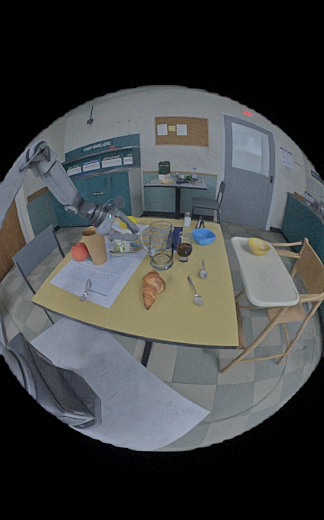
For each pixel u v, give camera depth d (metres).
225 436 0.436
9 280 1.633
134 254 0.702
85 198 2.286
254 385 0.784
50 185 0.276
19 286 1.553
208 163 2.129
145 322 0.451
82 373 0.348
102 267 0.639
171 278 0.587
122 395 0.313
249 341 1.087
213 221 2.749
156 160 2.250
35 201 1.953
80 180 2.084
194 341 0.401
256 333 1.132
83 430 0.170
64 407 0.135
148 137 1.986
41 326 1.166
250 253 0.697
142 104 1.496
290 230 2.049
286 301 0.456
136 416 0.264
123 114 1.666
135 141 2.036
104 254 0.637
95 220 0.418
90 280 0.560
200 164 2.170
